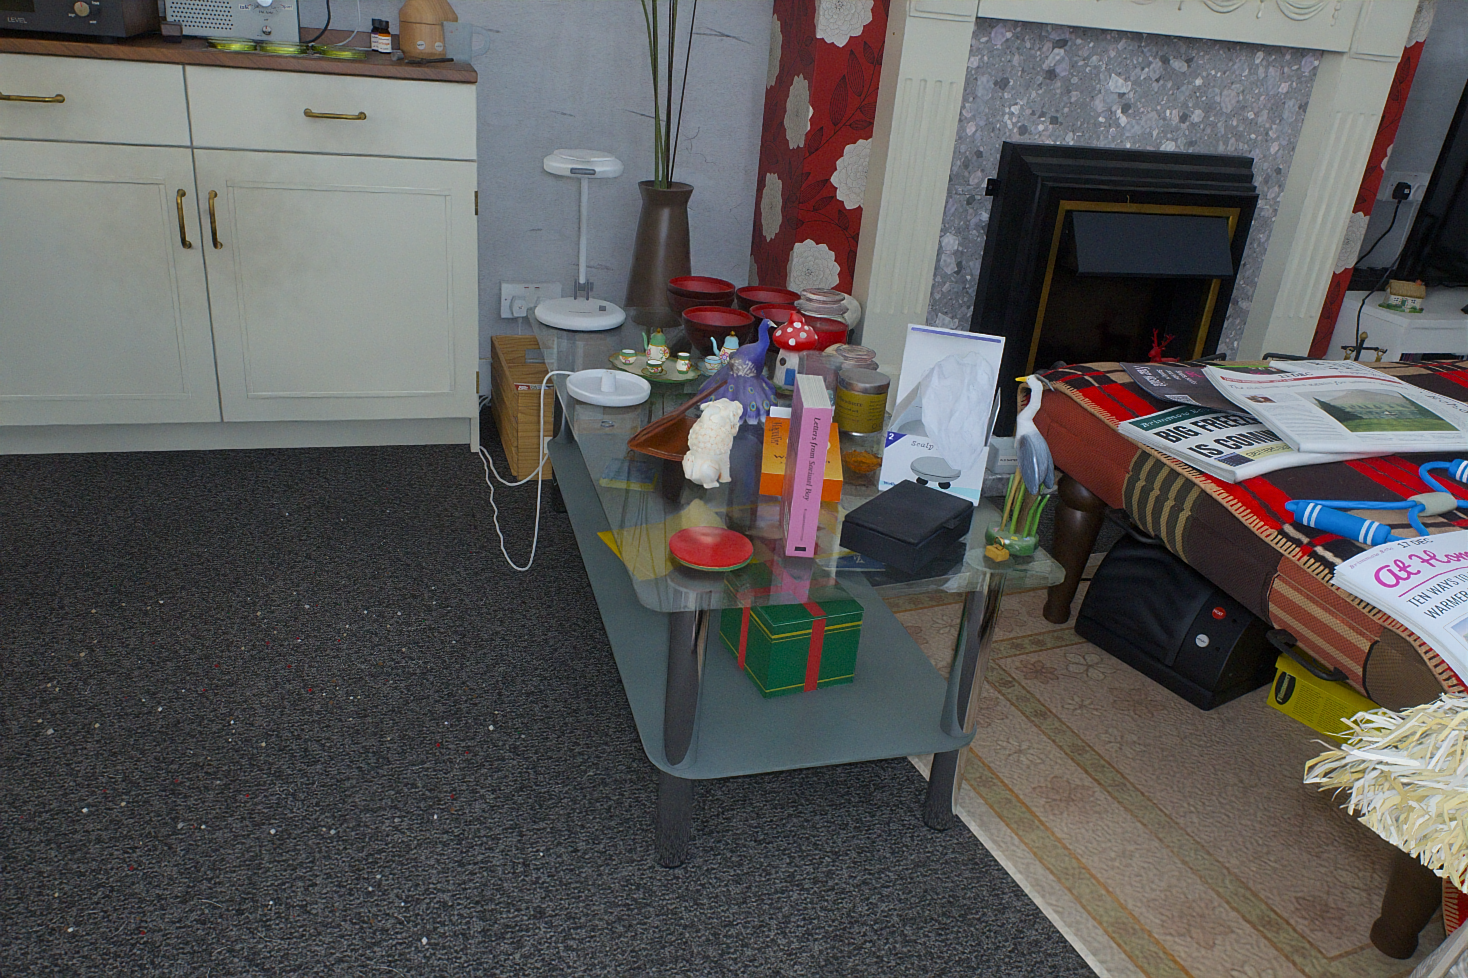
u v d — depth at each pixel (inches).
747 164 106.83
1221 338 114.35
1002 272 100.68
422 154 83.73
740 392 63.00
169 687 61.35
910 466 54.96
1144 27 94.44
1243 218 101.99
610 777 57.56
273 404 88.39
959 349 56.54
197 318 84.15
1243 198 101.09
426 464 92.21
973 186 99.65
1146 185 98.79
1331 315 118.08
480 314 105.74
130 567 72.82
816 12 91.12
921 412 58.31
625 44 99.26
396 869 50.38
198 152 79.54
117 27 74.78
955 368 54.11
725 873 51.94
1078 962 48.81
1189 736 65.02
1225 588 54.13
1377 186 112.78
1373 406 59.34
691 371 70.10
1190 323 107.36
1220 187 101.04
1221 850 56.03
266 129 80.13
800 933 48.96
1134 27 94.20
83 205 78.92
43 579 70.54
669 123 96.29
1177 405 62.81
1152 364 71.50
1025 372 102.50
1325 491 52.42
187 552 75.29
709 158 105.58
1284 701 68.00
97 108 76.71
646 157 103.91
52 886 47.77
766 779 58.50
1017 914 51.14
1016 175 97.58
